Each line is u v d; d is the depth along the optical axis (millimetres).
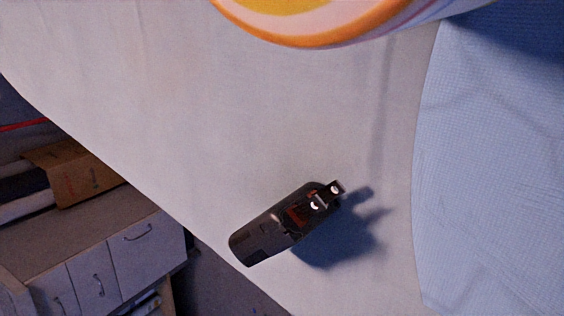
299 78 147
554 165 106
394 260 154
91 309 1748
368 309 175
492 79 106
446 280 142
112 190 2027
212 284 2307
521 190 113
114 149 270
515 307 130
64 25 241
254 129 174
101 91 247
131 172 268
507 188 115
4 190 1616
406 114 126
